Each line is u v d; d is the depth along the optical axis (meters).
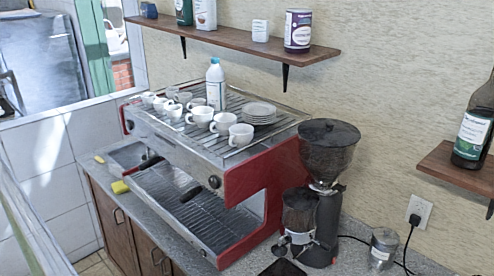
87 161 1.925
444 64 0.977
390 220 1.286
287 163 1.237
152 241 1.539
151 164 1.426
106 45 3.136
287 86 1.442
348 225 1.417
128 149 2.095
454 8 0.915
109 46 3.427
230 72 1.682
